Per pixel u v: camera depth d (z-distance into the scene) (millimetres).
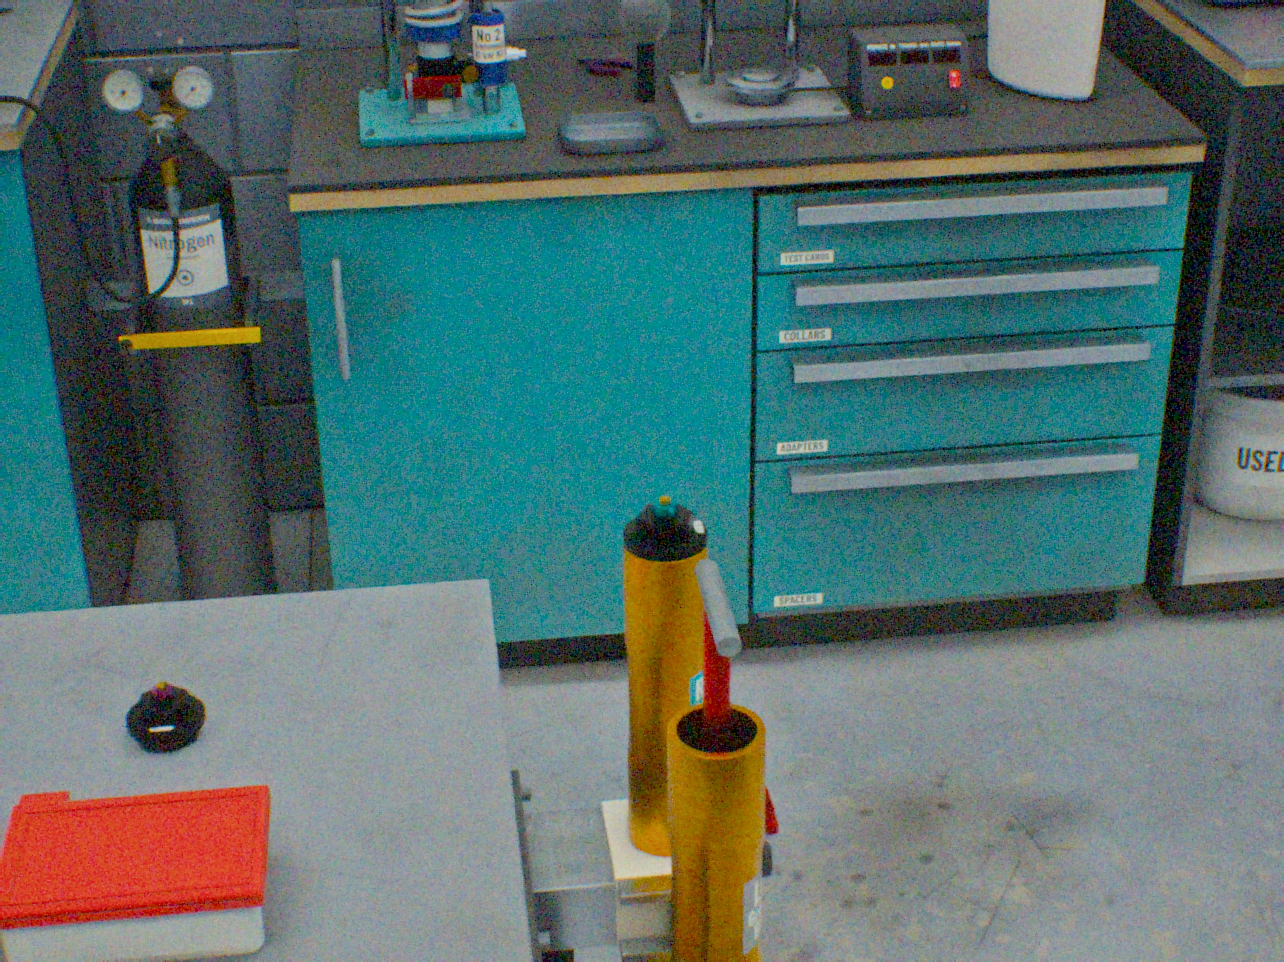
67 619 1553
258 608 1563
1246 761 2828
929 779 2801
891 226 2731
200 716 1403
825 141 2712
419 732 1415
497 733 1413
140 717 1396
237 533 2996
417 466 2808
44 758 1394
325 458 2785
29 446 2723
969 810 2738
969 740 2881
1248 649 3079
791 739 2889
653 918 1386
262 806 1259
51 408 2702
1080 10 2775
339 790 1357
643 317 2747
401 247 2659
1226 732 2889
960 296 2791
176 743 1397
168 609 1564
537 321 2731
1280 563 3103
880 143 2701
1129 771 2811
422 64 2737
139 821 1248
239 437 2938
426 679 1473
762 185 2666
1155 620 3155
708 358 2787
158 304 2827
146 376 3364
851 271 2754
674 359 2781
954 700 2969
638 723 1345
